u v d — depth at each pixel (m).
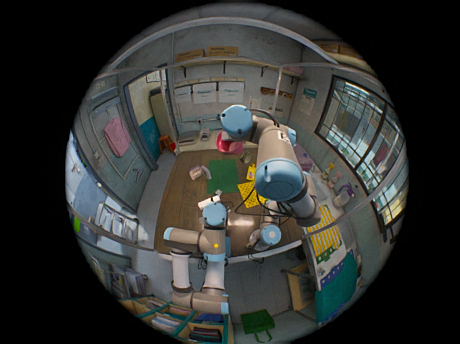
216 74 0.975
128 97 0.728
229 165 0.911
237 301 0.658
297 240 0.504
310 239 0.576
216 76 0.999
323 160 1.063
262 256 0.458
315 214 0.197
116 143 0.794
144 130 1.621
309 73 0.765
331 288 0.218
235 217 0.612
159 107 1.790
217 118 1.398
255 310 0.536
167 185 0.733
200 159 0.956
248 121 0.170
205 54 0.692
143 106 1.372
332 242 0.521
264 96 1.317
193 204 0.650
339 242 0.505
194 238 0.222
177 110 1.257
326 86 0.633
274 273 0.933
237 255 0.460
